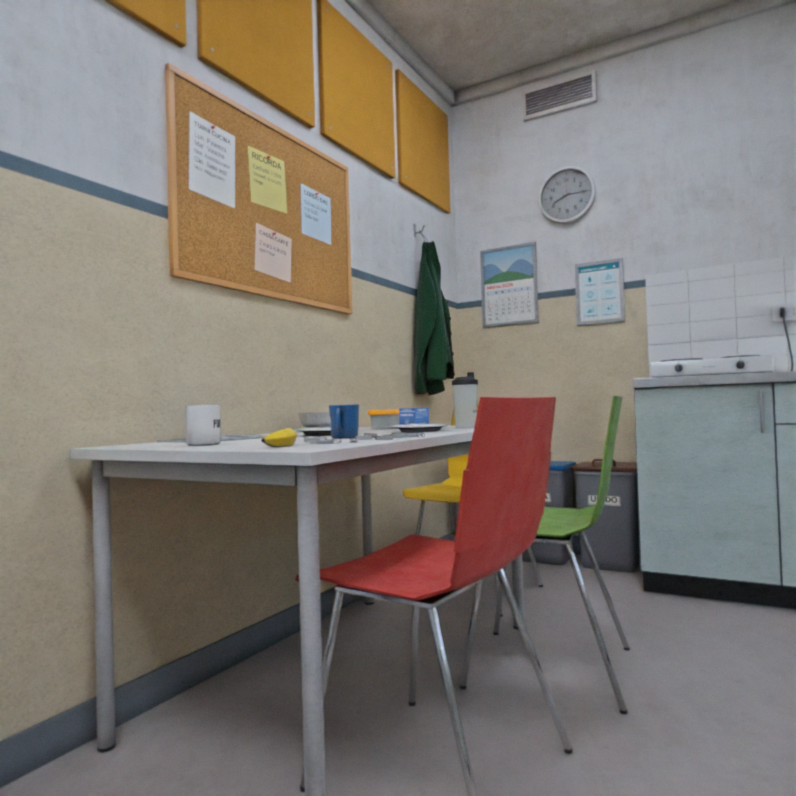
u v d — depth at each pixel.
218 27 1.952
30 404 1.417
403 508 2.935
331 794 1.267
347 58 2.607
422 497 2.489
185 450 1.262
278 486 2.157
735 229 2.862
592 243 3.198
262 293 2.096
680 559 2.432
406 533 2.952
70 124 1.529
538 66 3.308
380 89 2.843
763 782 1.263
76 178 1.537
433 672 1.835
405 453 1.480
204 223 1.887
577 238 3.237
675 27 2.961
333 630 1.290
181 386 1.801
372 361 2.739
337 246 2.512
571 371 3.251
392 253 2.935
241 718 1.593
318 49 2.460
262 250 2.112
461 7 2.819
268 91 2.152
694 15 2.917
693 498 2.409
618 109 3.133
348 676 1.825
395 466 1.435
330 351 2.461
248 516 2.022
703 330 2.923
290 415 2.229
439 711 1.599
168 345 1.765
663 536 2.464
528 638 1.414
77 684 1.490
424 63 3.231
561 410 3.277
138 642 1.643
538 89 3.318
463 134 3.578
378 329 2.794
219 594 1.899
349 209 2.590
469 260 3.555
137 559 1.649
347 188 2.582
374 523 2.703
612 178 3.147
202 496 1.855
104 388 1.583
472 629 1.733
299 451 1.120
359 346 2.650
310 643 1.133
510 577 2.821
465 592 2.614
